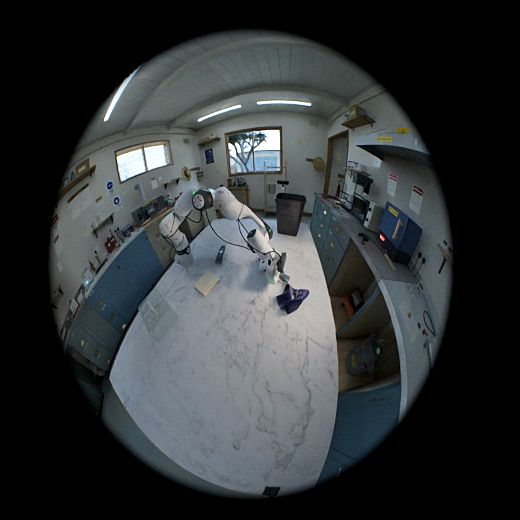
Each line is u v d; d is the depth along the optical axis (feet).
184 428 0.585
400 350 0.432
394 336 1.288
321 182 8.291
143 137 3.120
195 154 8.462
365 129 1.645
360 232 2.334
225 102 4.018
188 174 7.916
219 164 9.544
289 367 1.238
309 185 8.833
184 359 1.331
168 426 0.519
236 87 2.627
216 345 1.517
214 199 1.838
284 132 6.633
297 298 1.879
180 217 2.245
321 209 4.866
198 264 2.849
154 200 5.532
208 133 7.612
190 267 2.791
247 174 9.663
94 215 1.882
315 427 0.569
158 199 5.698
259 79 2.035
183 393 0.971
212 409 0.878
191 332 1.649
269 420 0.777
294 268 2.510
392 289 1.026
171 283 2.434
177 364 1.260
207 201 1.734
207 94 2.742
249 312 1.881
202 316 1.858
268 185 8.982
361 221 2.643
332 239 3.706
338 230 3.169
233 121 6.715
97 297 1.826
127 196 3.774
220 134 7.630
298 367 1.216
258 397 1.009
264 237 2.018
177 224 2.229
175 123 4.266
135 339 1.387
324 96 2.025
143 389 0.799
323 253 4.549
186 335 1.607
